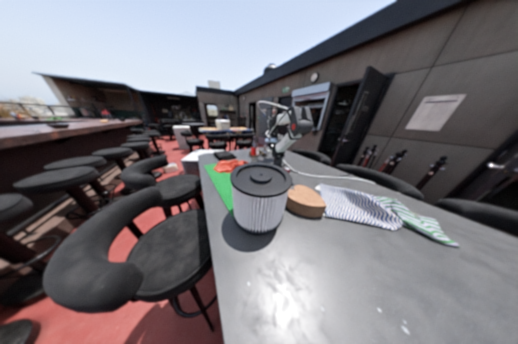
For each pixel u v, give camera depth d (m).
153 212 1.644
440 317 0.207
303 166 0.833
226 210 0.422
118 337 0.726
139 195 0.530
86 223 0.385
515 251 0.321
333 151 5.118
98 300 0.241
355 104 1.674
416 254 0.305
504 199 2.232
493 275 0.268
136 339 0.722
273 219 0.321
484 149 1.335
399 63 1.735
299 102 3.666
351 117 1.768
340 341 0.181
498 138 1.262
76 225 1.401
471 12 1.257
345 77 2.347
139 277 0.309
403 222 0.382
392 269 0.272
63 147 1.679
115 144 2.747
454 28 1.350
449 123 1.487
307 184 0.608
